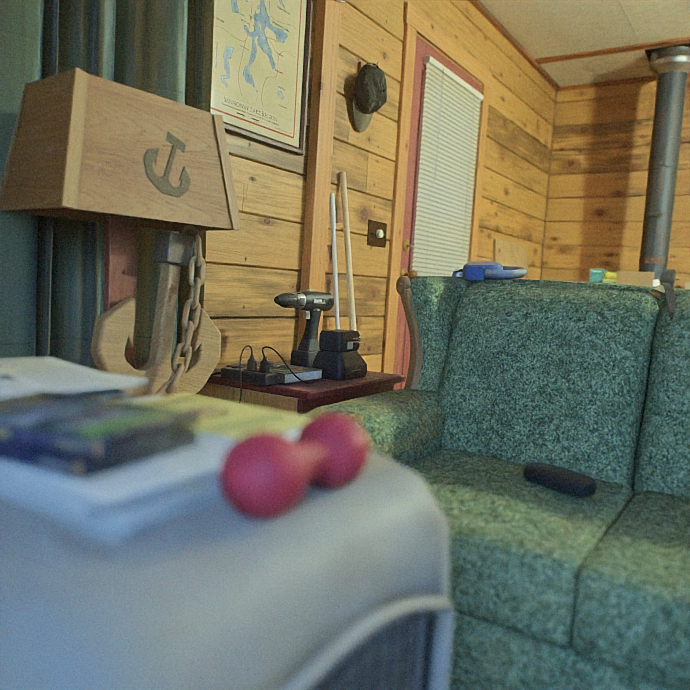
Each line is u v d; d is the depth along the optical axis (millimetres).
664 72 4012
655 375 1466
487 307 1707
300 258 2430
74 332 1591
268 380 1676
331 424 563
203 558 431
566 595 961
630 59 4174
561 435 1498
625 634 903
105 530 448
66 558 411
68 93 1170
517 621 997
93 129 1191
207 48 1763
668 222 4056
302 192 2401
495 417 1596
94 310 1534
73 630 355
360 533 550
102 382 821
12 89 1344
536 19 3659
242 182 2131
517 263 4393
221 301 2103
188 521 485
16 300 1386
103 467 492
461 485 1297
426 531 626
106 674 346
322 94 2370
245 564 447
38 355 1472
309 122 2394
